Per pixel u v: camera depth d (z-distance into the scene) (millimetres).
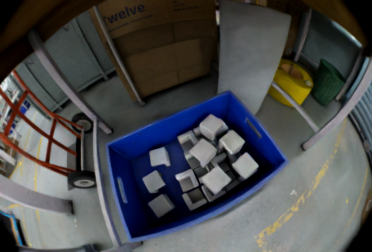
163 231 282
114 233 312
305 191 402
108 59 1017
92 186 556
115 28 545
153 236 274
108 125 743
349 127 461
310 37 658
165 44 614
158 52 640
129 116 831
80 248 269
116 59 561
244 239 366
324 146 488
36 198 264
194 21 546
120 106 904
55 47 593
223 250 354
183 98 848
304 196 390
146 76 742
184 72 841
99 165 479
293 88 579
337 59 454
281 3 471
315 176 421
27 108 1745
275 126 639
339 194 274
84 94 1141
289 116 658
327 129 330
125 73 627
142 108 853
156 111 818
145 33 515
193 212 466
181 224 298
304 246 214
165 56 680
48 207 315
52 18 160
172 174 573
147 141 567
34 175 646
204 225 439
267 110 707
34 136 989
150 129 509
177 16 632
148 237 272
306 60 899
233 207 463
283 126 629
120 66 586
